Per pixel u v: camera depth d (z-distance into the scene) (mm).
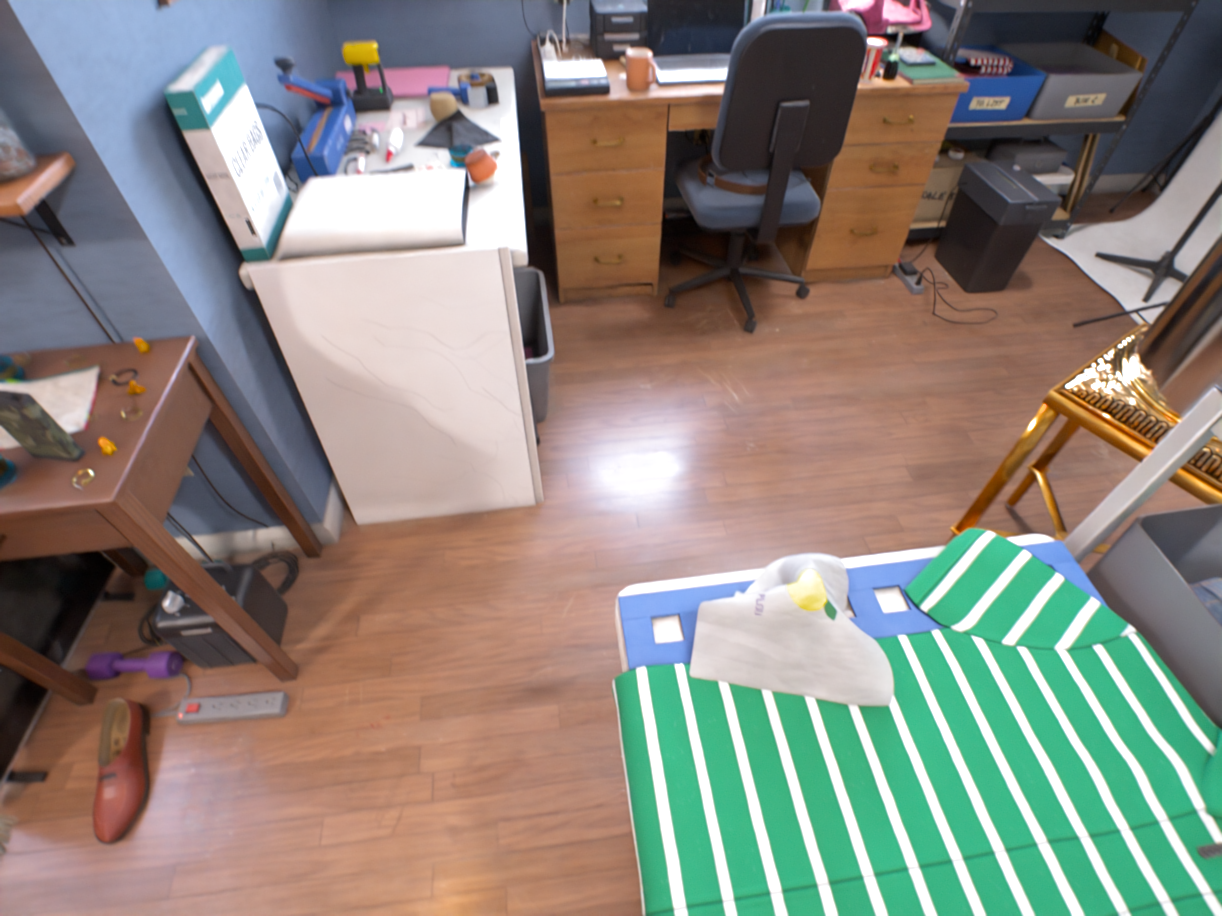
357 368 1411
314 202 1321
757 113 1711
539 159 2616
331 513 1677
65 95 847
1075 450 1914
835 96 1699
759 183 2110
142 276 1060
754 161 1829
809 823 590
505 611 1558
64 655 1424
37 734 1352
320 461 1666
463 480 1678
